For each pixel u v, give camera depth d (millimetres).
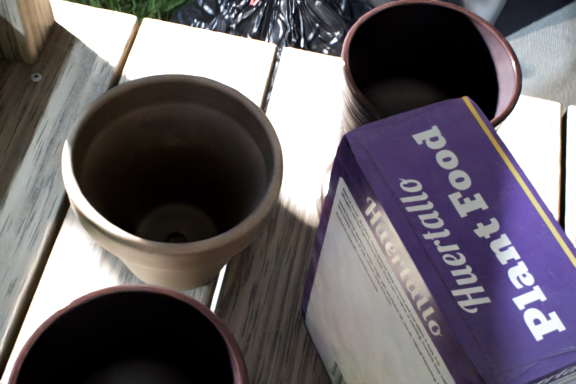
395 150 344
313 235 533
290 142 570
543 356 302
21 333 482
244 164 478
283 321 500
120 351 384
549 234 329
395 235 326
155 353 388
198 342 364
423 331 328
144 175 504
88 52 596
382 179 337
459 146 348
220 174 502
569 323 309
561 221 567
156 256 411
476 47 459
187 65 597
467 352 300
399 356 360
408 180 337
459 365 307
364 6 1320
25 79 579
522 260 322
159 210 524
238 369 335
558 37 1826
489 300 312
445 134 351
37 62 587
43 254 512
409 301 332
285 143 569
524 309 311
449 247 322
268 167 452
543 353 302
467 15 452
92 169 458
